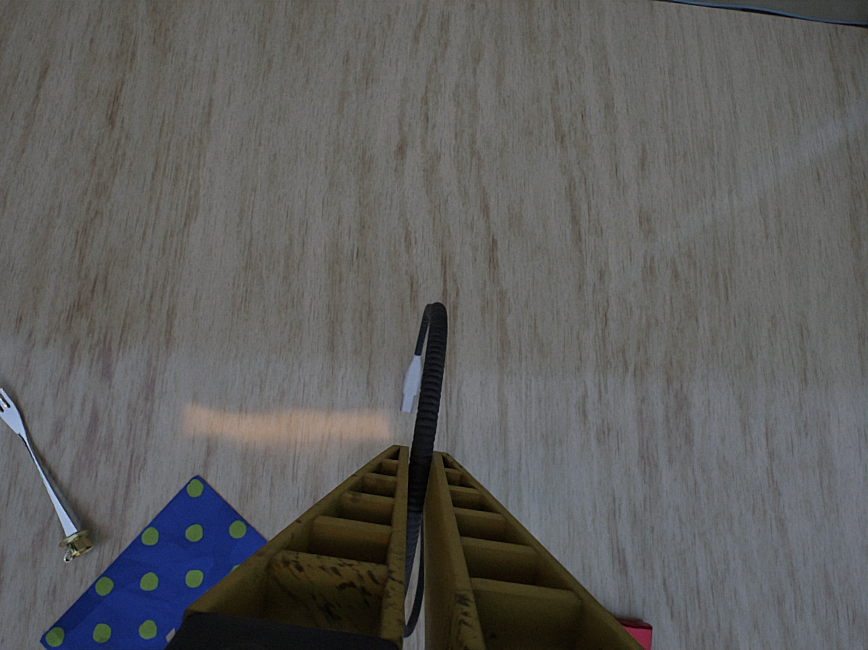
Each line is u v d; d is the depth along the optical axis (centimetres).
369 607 5.9
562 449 38.3
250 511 35.3
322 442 36.8
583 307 41.0
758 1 49.1
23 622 32.5
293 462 36.3
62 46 42.1
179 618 33.3
